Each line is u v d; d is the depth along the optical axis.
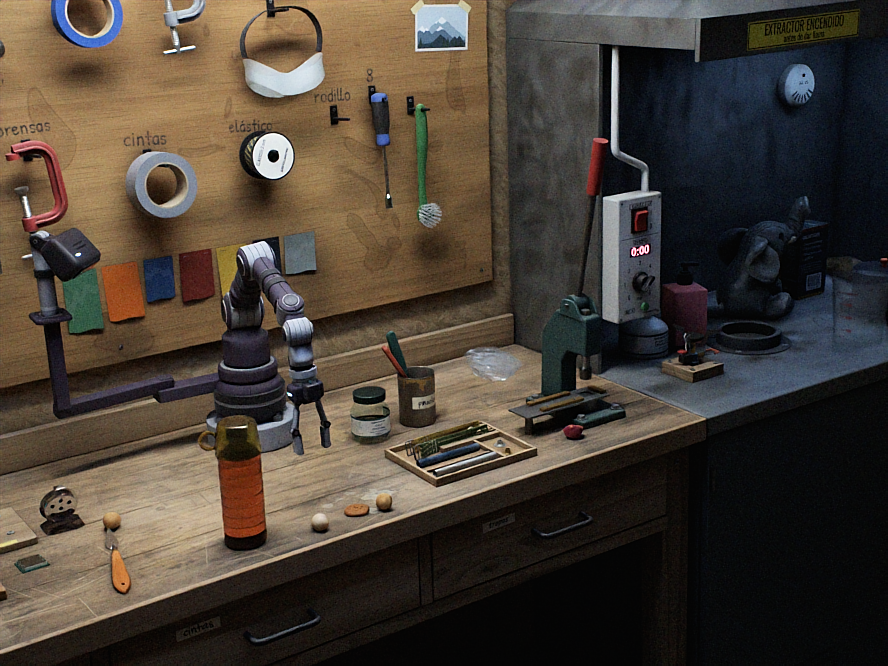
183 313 2.417
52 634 1.762
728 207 3.209
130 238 2.325
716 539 2.523
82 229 2.272
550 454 2.279
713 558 2.531
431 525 2.094
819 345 2.803
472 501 2.133
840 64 3.318
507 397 2.565
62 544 2.021
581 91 2.543
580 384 2.623
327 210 2.542
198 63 2.324
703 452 2.468
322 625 2.029
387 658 2.920
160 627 1.864
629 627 2.771
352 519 2.057
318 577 2.003
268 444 2.336
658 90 2.987
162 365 2.439
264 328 2.522
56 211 2.194
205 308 2.440
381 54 2.532
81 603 1.839
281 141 2.361
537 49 2.633
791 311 3.051
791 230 2.996
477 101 2.688
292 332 2.025
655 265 2.625
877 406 2.719
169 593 1.853
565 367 2.463
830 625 2.799
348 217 2.573
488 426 2.379
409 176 2.634
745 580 2.602
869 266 2.987
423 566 2.123
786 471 2.599
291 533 2.019
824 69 3.289
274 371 2.355
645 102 2.973
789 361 2.710
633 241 2.575
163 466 2.299
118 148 2.276
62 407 2.203
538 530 2.232
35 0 2.144
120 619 1.812
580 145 2.577
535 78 2.656
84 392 2.364
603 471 2.293
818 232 3.122
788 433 2.575
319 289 2.573
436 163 2.664
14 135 2.172
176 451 2.364
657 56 2.961
